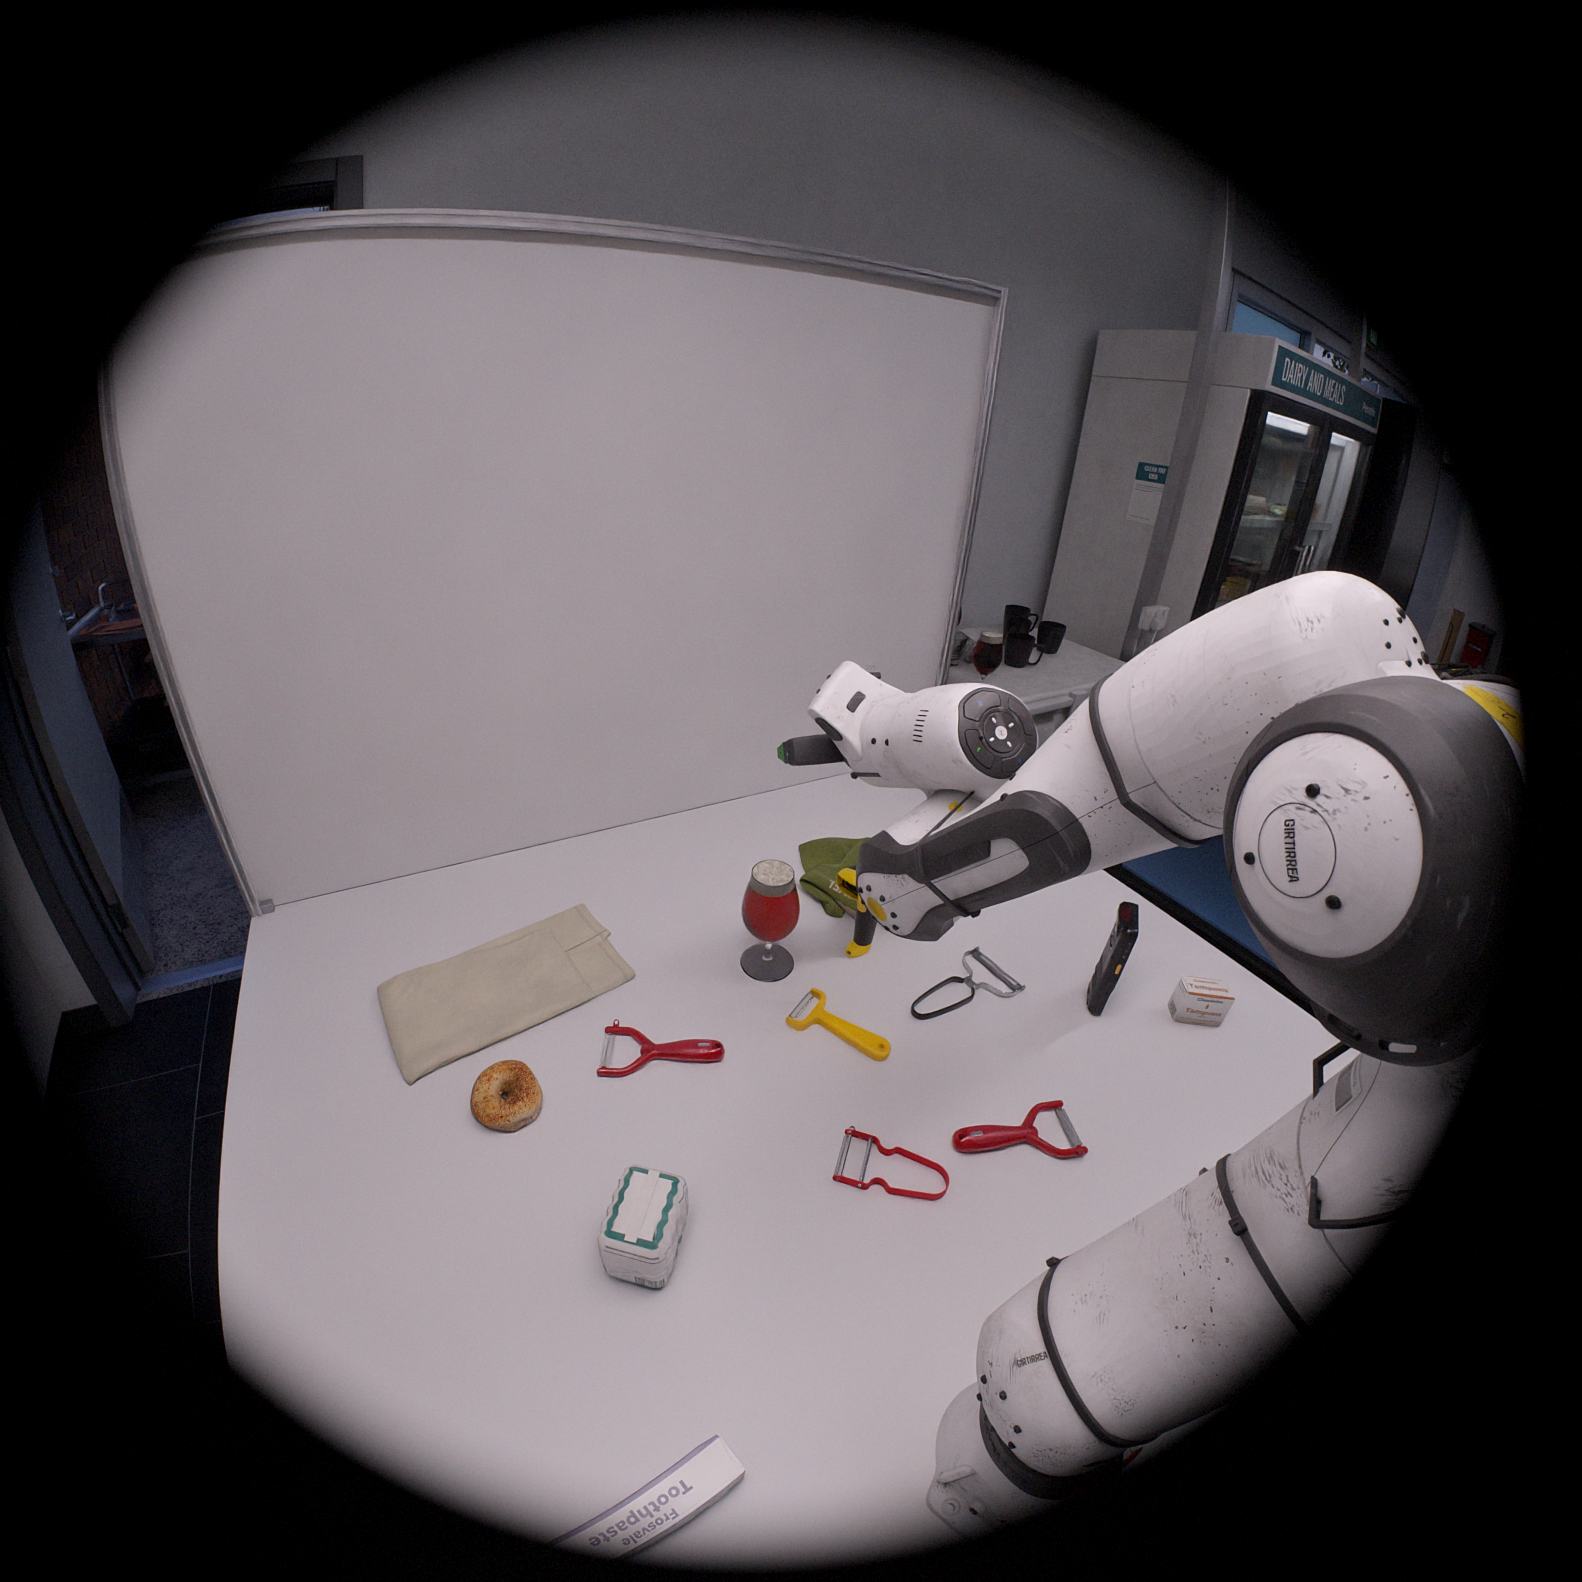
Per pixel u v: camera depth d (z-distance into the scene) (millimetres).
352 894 1156
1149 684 324
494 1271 648
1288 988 1890
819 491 1244
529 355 927
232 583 878
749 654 1337
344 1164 732
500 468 982
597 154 1438
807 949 1090
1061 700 2058
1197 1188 300
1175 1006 973
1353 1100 218
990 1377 316
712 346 1037
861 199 1775
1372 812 165
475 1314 609
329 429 853
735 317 1030
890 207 1823
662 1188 659
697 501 1147
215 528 838
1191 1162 769
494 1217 698
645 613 1197
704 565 1207
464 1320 602
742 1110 835
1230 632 281
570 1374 570
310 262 746
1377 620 239
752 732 1430
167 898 2308
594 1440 521
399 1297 613
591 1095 843
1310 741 188
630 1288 644
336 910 1117
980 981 1041
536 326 912
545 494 1029
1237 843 216
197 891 2357
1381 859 162
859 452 1244
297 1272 618
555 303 909
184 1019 1845
